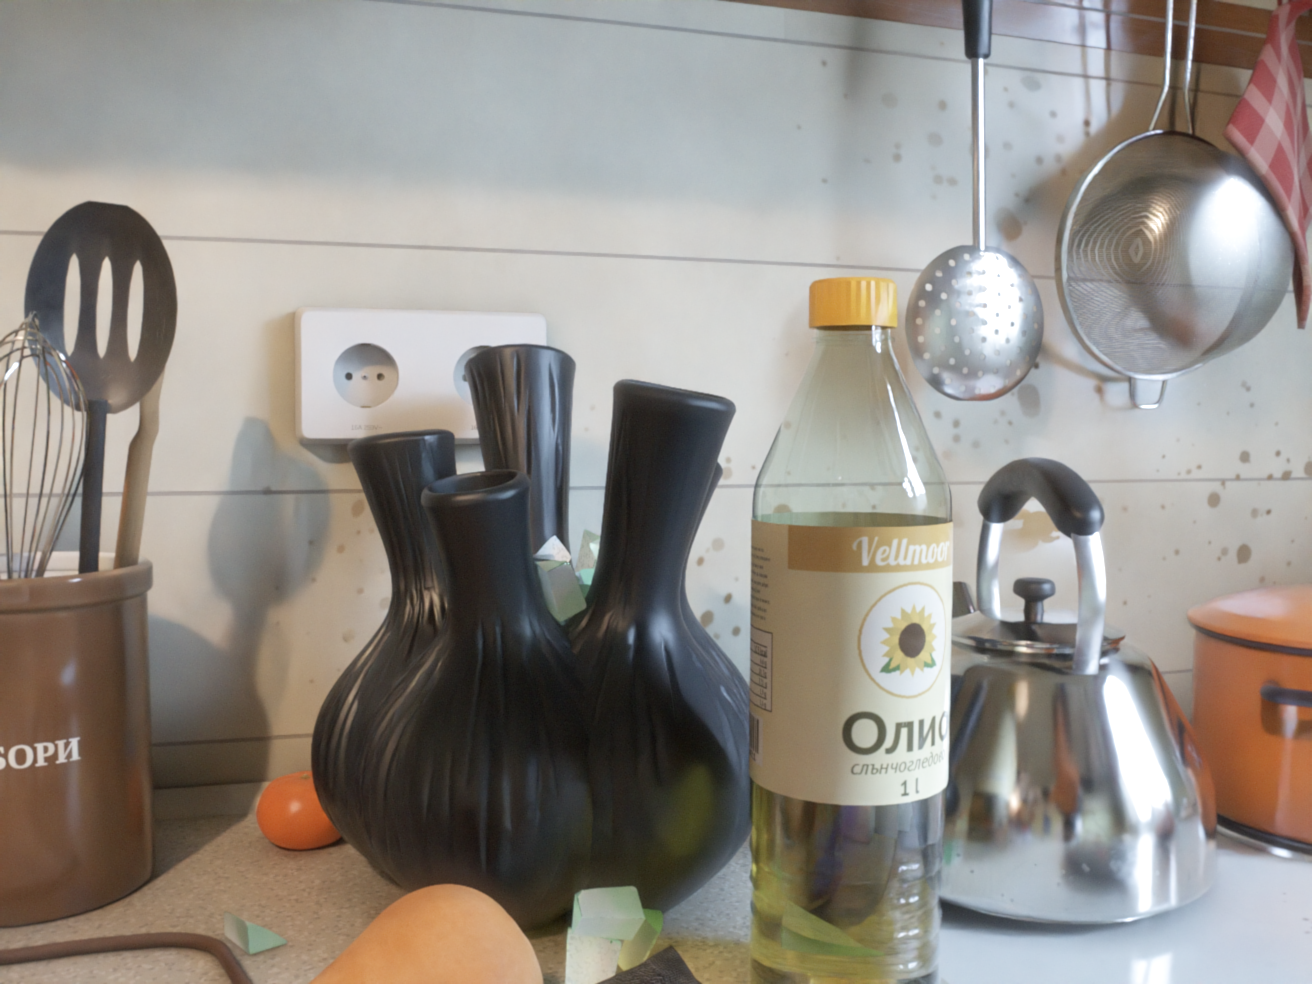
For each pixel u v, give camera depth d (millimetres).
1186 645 899
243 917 537
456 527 497
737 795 513
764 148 777
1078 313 818
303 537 704
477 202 724
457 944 382
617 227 751
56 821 525
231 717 696
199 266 678
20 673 515
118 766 551
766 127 777
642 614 529
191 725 690
